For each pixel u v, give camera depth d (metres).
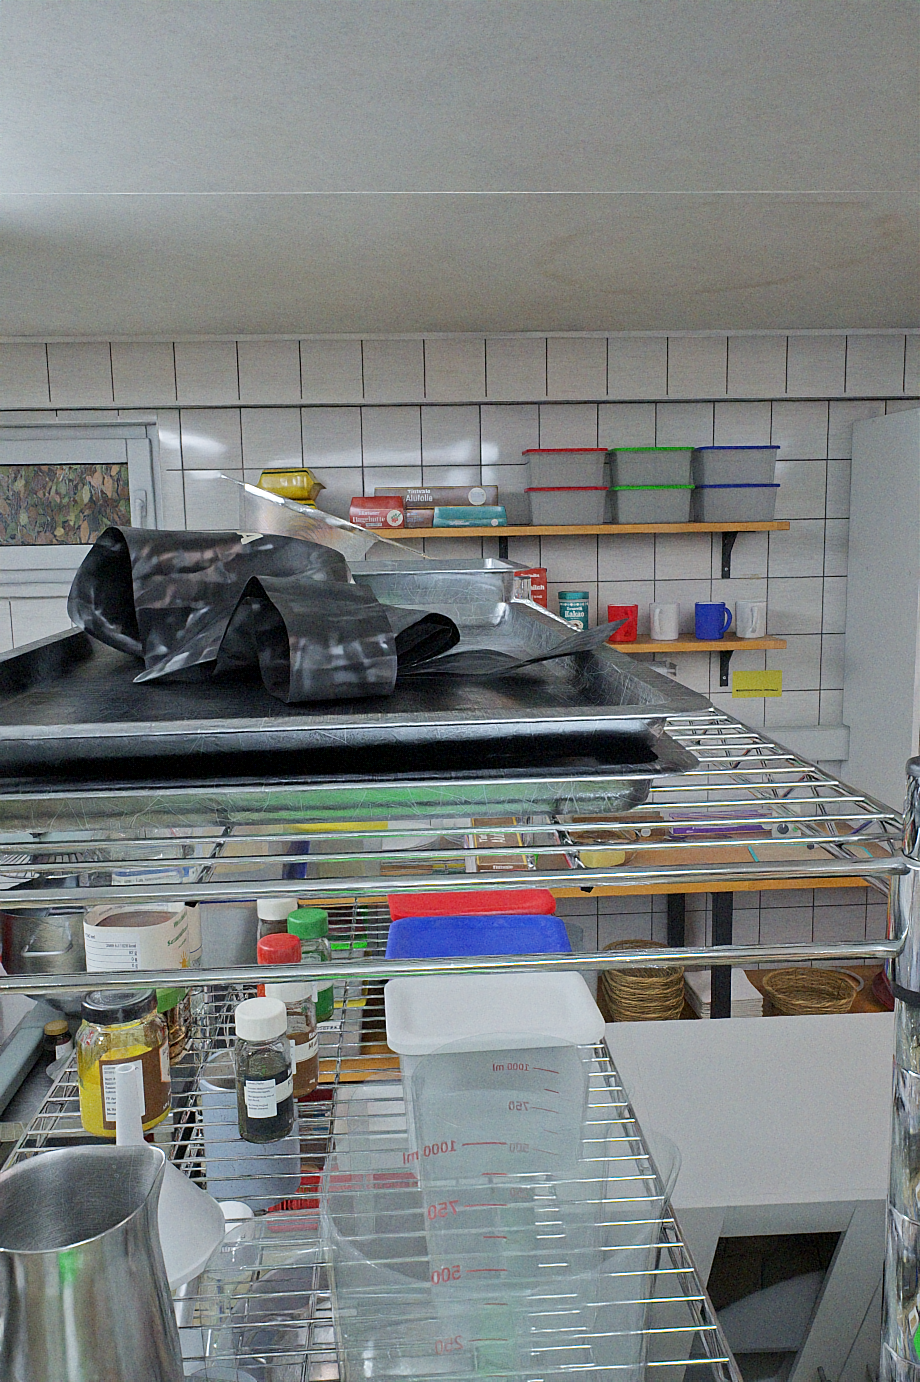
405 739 0.385
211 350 2.746
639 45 1.108
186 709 0.508
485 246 1.909
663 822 0.385
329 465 2.883
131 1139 0.705
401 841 2.834
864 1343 1.929
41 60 1.117
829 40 1.105
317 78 1.175
